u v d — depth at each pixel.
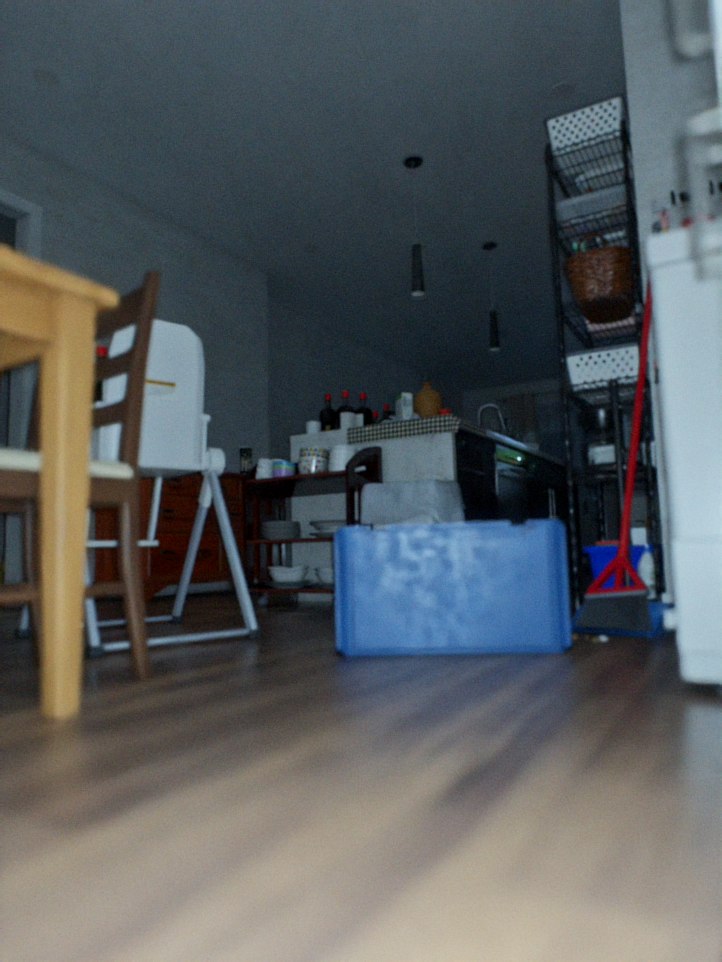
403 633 1.686
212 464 2.342
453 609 1.681
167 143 3.969
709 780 0.731
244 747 0.910
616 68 3.437
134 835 0.630
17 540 3.698
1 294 1.065
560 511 5.065
